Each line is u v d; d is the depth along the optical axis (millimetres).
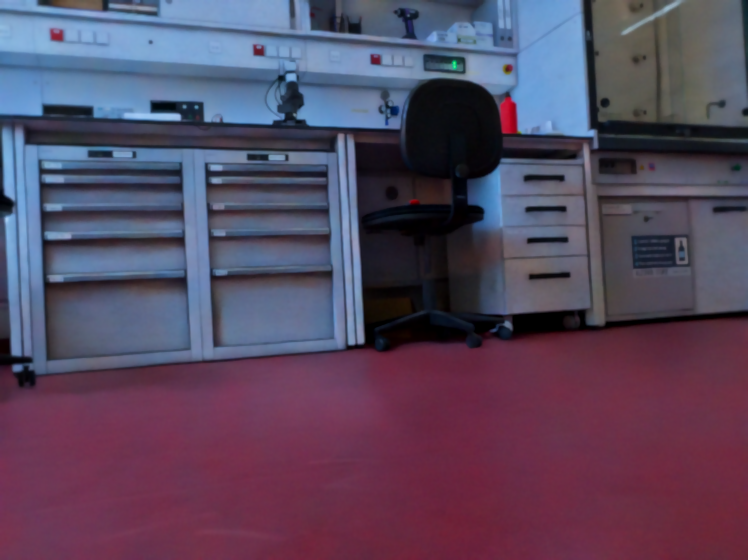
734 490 691
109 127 2343
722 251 3339
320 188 2591
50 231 2258
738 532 579
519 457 866
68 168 2257
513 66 3552
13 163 2206
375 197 3392
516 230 2855
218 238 2450
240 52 3050
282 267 2499
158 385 1805
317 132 2572
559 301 2918
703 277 3291
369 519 660
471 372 1738
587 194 2996
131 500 765
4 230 2893
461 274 3209
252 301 2485
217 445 1029
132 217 2350
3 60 2821
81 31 2813
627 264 3119
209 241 2438
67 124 2276
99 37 2837
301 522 662
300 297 2548
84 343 2282
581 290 2960
